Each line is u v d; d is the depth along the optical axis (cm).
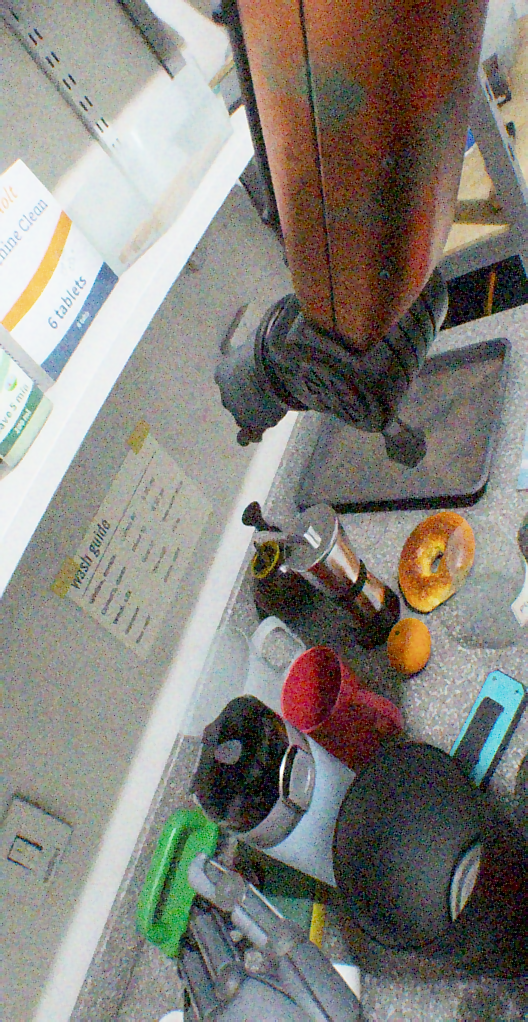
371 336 21.3
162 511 70.0
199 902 21.0
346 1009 15.8
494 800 43.7
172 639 70.0
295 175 16.1
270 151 16.3
